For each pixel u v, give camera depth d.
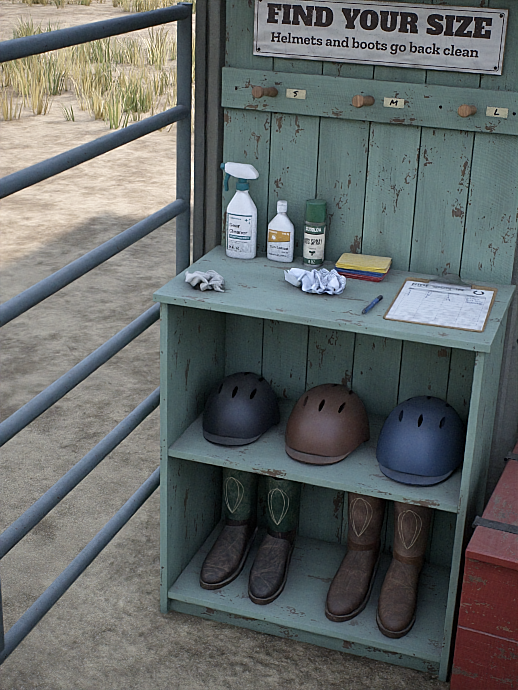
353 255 2.868
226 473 3.039
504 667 2.418
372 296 2.686
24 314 5.057
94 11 17.205
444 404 2.793
